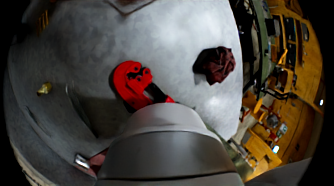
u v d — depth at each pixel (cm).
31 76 6.7
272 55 78.7
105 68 12.3
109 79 13.1
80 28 8.7
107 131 16.4
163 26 12.1
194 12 12.1
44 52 7.1
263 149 194.5
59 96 11.0
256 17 52.2
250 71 155.6
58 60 9.0
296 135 126.7
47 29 5.7
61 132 13.3
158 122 6.3
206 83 18.2
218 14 12.9
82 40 9.6
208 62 14.2
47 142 12.4
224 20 13.7
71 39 8.8
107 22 9.8
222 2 11.9
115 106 15.0
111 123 16.0
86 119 13.5
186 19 12.4
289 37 77.9
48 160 9.7
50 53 7.8
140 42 12.3
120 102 15.0
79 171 19.1
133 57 12.9
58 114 11.9
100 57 11.5
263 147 195.9
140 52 12.9
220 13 12.9
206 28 13.7
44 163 7.4
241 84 22.0
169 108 8.0
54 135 12.8
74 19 7.6
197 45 14.6
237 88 22.0
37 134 10.2
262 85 92.9
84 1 6.9
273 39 71.1
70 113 12.8
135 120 7.3
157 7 10.7
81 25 8.5
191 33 13.5
